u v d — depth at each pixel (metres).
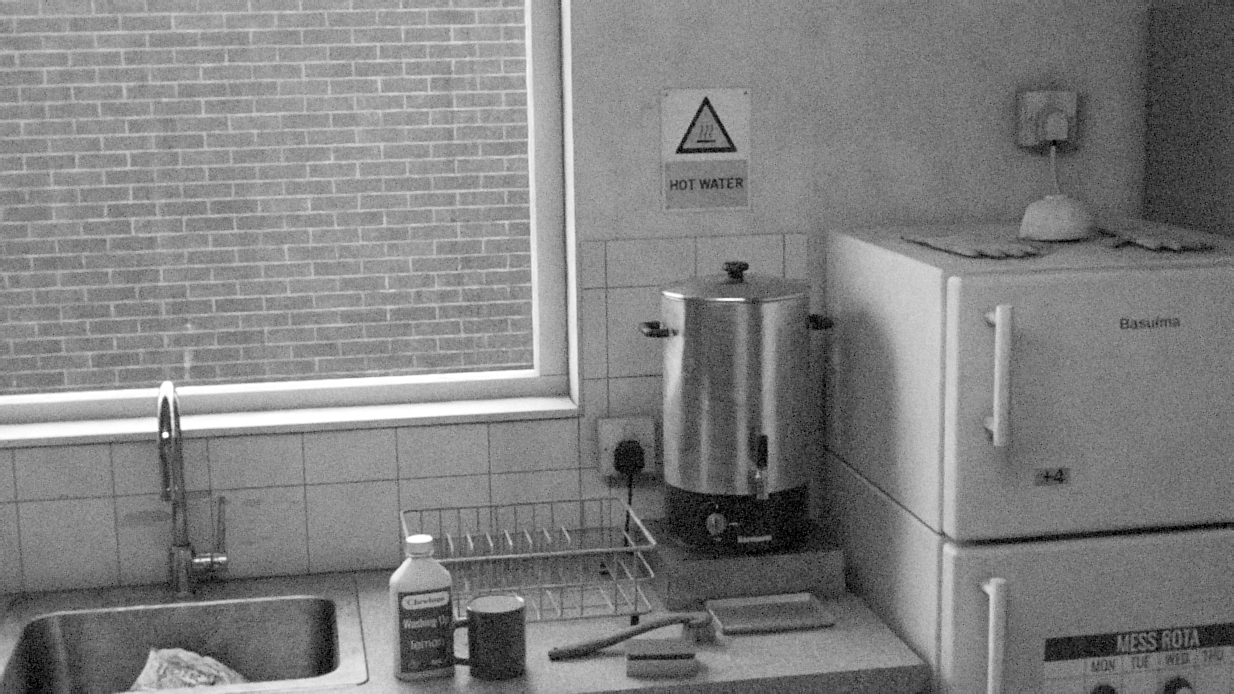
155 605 2.772
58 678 2.750
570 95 2.885
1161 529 2.506
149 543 2.869
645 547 2.614
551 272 3.018
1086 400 2.424
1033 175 3.037
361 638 2.602
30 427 2.869
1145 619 2.497
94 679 2.764
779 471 2.726
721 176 2.938
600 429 2.934
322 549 2.922
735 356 2.679
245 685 2.425
